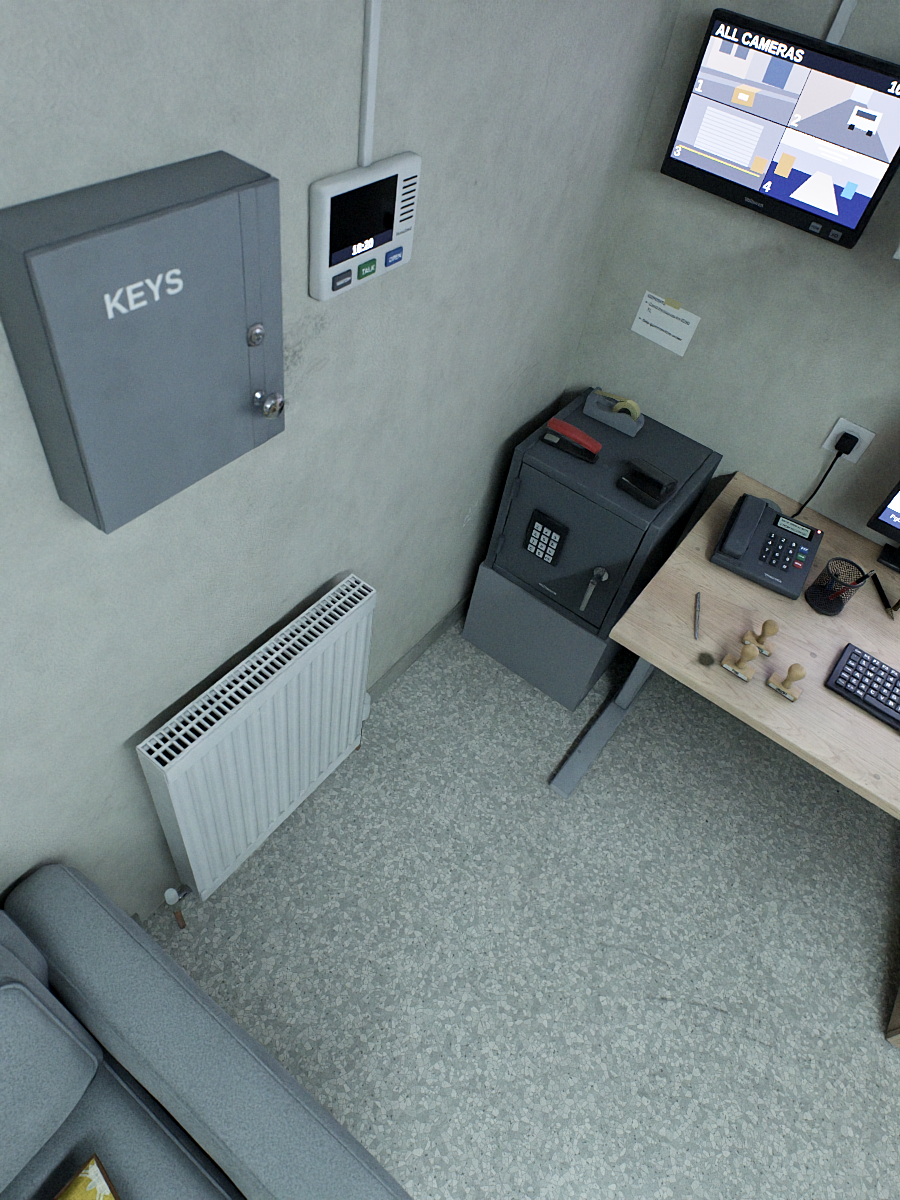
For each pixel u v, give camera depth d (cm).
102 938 114.5
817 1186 157.7
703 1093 165.8
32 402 76.7
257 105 80.8
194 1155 114.3
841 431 171.1
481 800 203.6
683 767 219.4
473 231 128.8
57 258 62.9
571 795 208.4
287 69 81.4
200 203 71.5
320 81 85.8
